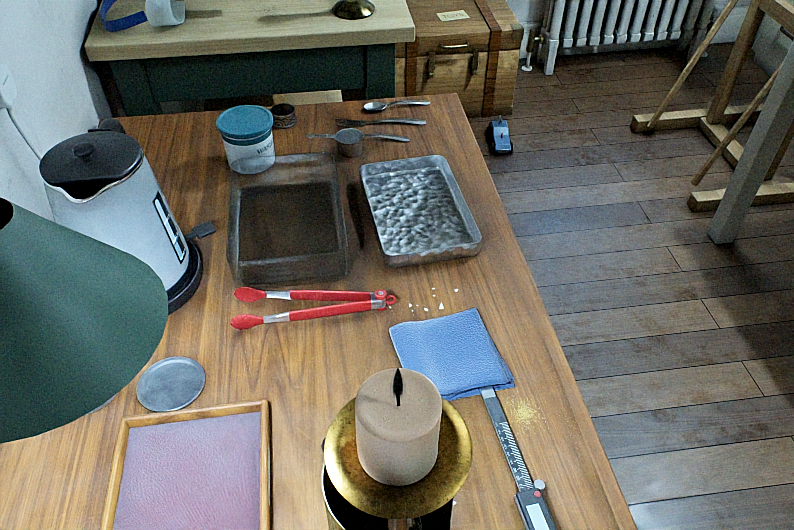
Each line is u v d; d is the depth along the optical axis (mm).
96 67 1340
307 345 889
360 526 574
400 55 2457
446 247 983
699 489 1555
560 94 2822
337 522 415
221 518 713
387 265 988
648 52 3086
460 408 819
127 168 806
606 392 1745
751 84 2875
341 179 1150
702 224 2224
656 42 3097
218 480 744
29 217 327
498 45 2481
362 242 1035
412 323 902
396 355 877
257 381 847
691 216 2253
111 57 1259
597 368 1800
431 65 2485
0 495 740
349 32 1292
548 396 832
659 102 2774
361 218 1076
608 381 1770
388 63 1381
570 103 2770
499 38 2462
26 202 957
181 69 1336
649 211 2272
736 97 2800
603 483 750
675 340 1870
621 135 2601
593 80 2905
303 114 1298
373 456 382
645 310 1950
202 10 1351
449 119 1287
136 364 349
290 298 938
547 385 844
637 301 1975
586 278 2043
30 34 1037
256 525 708
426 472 400
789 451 1627
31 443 786
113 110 1423
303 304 942
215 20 1319
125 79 1324
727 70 2430
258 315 927
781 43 2834
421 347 869
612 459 1608
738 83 2882
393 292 959
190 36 1270
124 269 369
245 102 2051
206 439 781
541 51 2973
